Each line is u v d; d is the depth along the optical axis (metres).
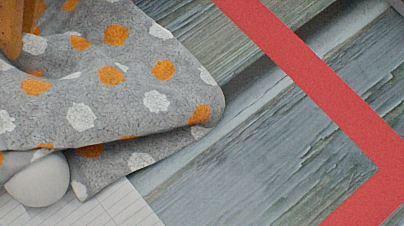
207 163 0.397
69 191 0.392
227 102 0.413
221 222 0.380
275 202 0.384
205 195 0.388
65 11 0.419
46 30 0.414
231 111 0.411
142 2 0.449
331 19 0.437
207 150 0.400
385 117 0.404
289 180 0.390
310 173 0.391
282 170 0.393
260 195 0.386
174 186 0.391
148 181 0.393
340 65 0.421
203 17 0.441
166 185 0.392
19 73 0.361
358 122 0.403
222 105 0.388
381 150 0.395
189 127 0.398
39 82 0.354
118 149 0.388
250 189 0.388
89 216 0.385
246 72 0.422
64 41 0.389
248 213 0.382
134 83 0.368
